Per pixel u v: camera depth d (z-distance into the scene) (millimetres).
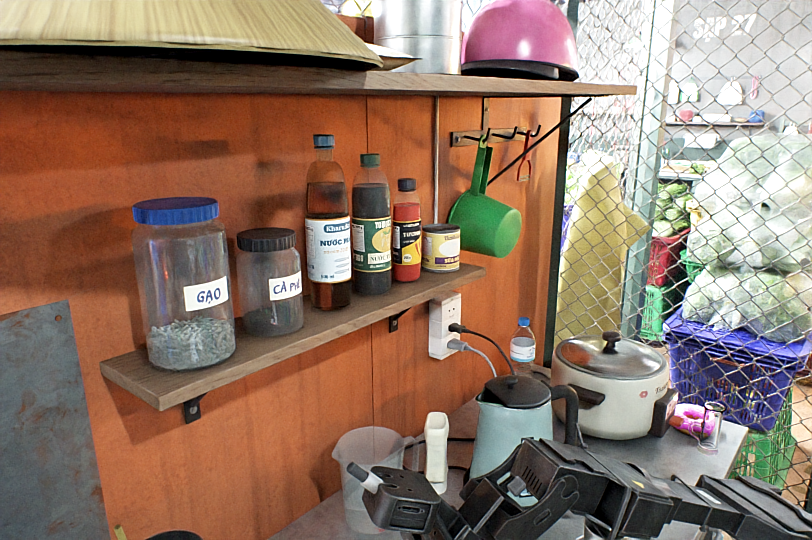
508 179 1475
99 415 763
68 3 345
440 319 1289
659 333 3656
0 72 366
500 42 1007
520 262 1606
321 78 566
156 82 443
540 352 1818
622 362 1240
